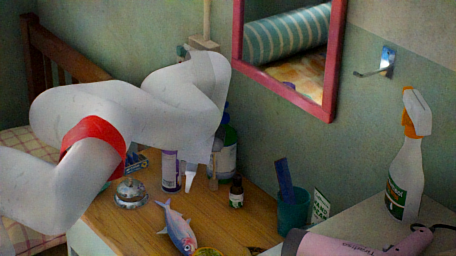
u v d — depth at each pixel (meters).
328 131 1.648
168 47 2.057
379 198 1.437
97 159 0.991
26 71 2.693
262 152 1.863
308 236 1.234
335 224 1.368
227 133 1.825
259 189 1.872
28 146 2.348
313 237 1.230
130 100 1.132
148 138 1.176
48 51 2.510
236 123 1.913
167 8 2.002
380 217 1.388
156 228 1.737
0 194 0.975
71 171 0.963
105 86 1.113
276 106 1.764
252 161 1.908
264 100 1.793
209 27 1.866
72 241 1.920
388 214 1.396
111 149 1.009
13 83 2.717
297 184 1.791
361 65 1.510
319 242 1.219
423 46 1.374
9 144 2.351
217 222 1.760
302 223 1.697
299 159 1.757
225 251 1.677
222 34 1.845
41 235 2.091
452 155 1.398
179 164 1.818
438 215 1.397
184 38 1.982
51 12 2.575
